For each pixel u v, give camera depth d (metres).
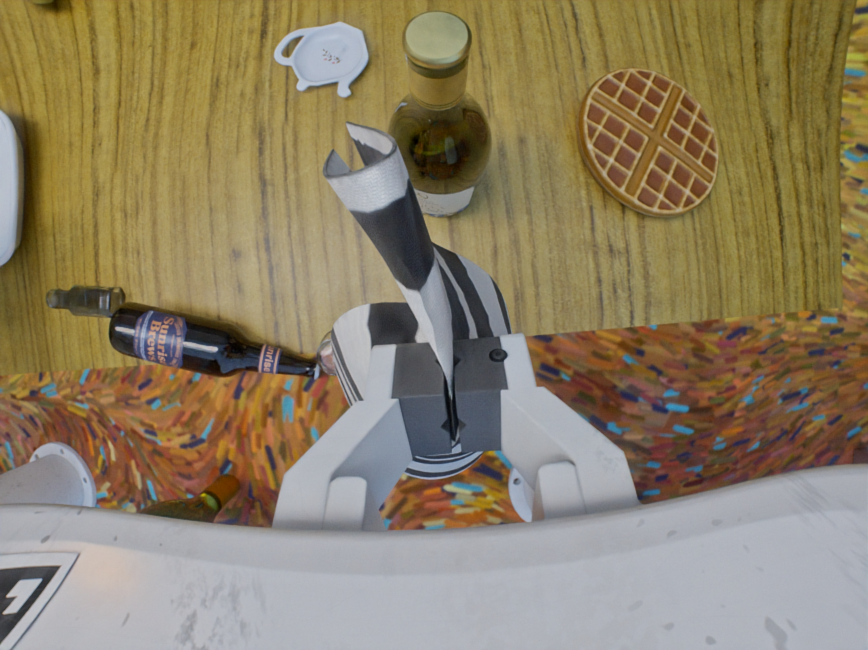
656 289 0.466
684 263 0.463
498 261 0.469
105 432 0.501
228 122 0.463
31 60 0.460
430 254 0.080
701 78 0.441
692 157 0.414
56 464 0.476
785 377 0.470
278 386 0.487
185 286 0.480
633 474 0.485
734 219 0.455
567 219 0.463
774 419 0.475
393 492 0.494
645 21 0.437
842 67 0.433
